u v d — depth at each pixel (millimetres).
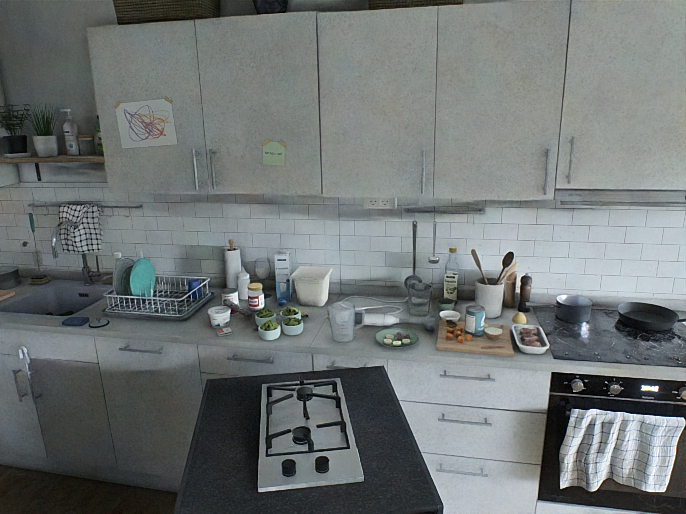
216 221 2561
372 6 1866
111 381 2260
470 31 1793
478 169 1919
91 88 2512
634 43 1697
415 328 2104
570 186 1867
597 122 1788
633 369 1729
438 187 1969
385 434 1420
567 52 1747
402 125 1932
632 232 2166
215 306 2398
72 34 2453
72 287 2716
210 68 2024
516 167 1888
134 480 2498
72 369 2289
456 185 1953
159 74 2075
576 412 1782
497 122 1859
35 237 2824
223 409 1559
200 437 1425
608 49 1718
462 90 1853
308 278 2294
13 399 2423
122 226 2685
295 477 1240
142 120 2146
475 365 1843
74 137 2509
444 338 1960
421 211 2289
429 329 2076
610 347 1883
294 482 1224
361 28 1866
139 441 2325
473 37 1796
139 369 2207
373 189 2025
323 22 1888
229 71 2012
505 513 2026
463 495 2043
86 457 2427
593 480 1814
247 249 2569
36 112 2614
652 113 1744
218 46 1993
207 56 2013
